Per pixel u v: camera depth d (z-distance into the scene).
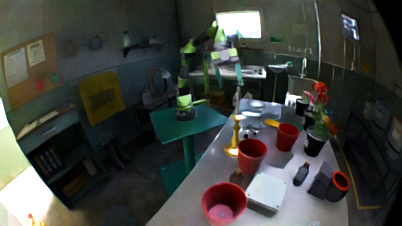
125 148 2.062
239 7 1.790
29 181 1.292
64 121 0.971
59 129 0.936
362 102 0.977
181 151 1.871
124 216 1.057
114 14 1.431
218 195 0.334
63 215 0.948
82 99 1.350
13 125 0.702
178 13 2.458
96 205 1.146
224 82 2.164
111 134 1.884
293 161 0.430
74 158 1.211
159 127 0.990
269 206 0.264
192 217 0.331
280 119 0.727
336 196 0.189
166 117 1.126
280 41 1.718
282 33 1.625
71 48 1.135
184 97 0.999
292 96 1.238
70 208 1.054
